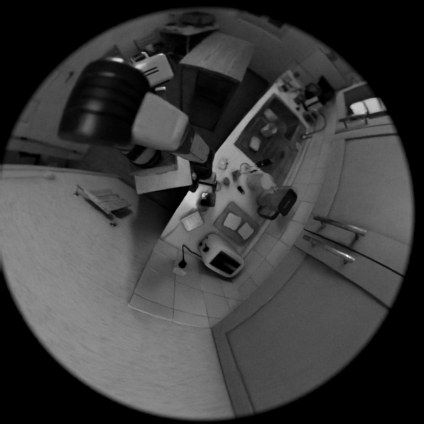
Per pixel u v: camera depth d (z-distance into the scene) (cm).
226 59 41.3
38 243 12.1
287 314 16.8
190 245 77.3
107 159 127.6
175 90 118.2
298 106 65.1
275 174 76.5
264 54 63.1
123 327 16.5
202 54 37.8
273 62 71.6
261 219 81.7
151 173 62.3
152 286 36.3
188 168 77.8
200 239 77.4
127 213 74.1
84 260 24.5
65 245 21.5
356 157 14.1
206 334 27.5
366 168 10.9
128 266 37.7
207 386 8.3
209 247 63.8
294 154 74.9
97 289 20.7
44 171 25.2
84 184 58.6
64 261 17.8
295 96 62.0
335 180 20.7
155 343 17.2
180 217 72.2
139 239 58.7
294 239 53.6
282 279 23.8
